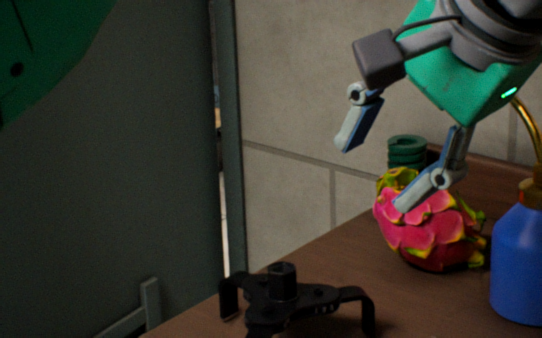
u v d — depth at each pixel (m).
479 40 0.619
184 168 1.296
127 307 1.258
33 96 0.290
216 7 1.268
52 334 1.162
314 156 1.248
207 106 1.311
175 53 1.242
